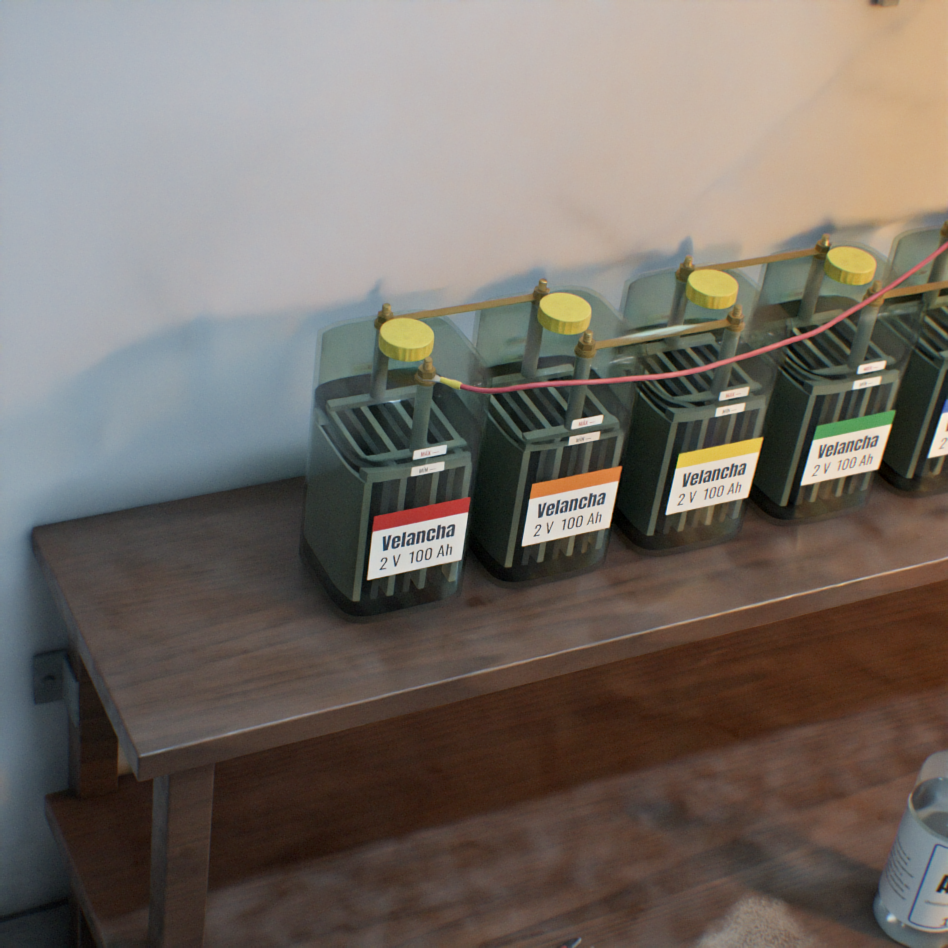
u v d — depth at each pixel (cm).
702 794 205.7
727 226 194.2
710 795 205.7
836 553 188.4
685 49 178.6
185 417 178.4
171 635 168.3
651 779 206.5
